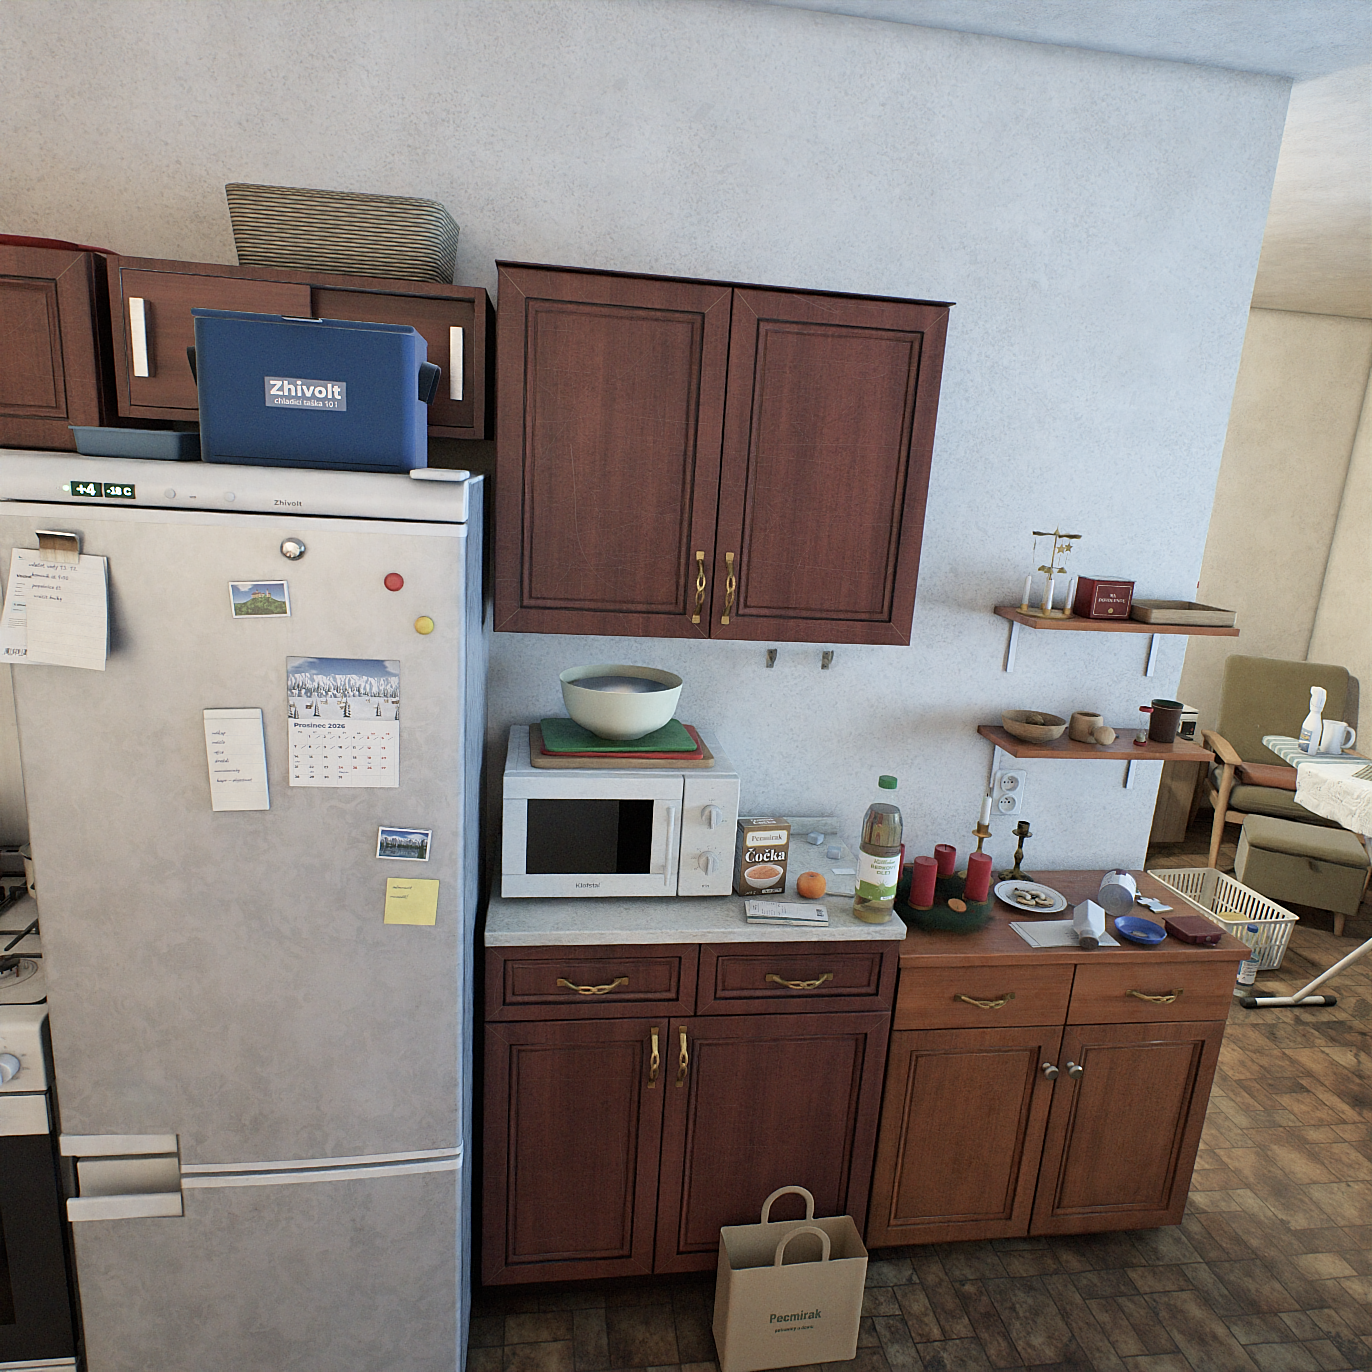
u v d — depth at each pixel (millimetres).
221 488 1257
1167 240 2056
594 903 1834
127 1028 1410
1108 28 1842
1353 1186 2483
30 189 1734
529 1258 1909
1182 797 4605
